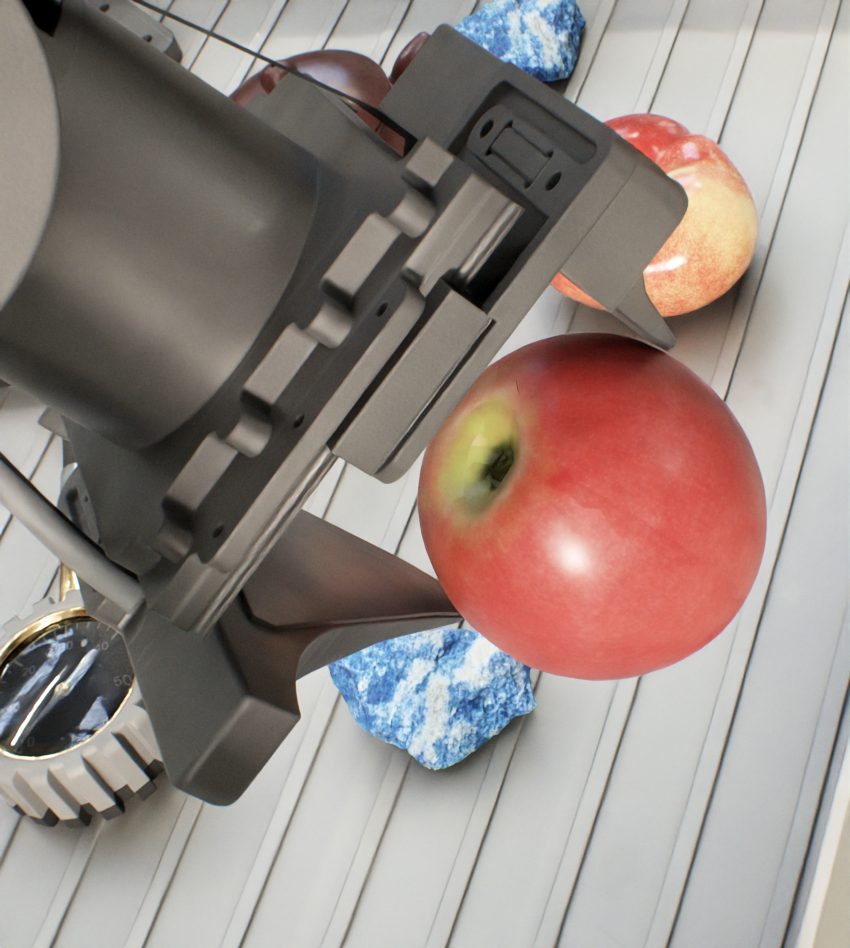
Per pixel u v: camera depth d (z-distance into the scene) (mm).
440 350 267
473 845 520
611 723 531
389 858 527
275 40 772
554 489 348
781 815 500
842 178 632
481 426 367
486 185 265
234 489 274
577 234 265
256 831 545
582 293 600
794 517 556
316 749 555
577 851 510
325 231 280
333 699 563
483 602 363
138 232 268
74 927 543
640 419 354
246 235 277
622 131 609
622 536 349
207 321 277
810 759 506
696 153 598
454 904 511
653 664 373
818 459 566
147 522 279
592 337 371
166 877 543
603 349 365
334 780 548
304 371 275
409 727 532
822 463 565
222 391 281
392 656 533
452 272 269
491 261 277
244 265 277
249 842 544
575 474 348
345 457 270
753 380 591
